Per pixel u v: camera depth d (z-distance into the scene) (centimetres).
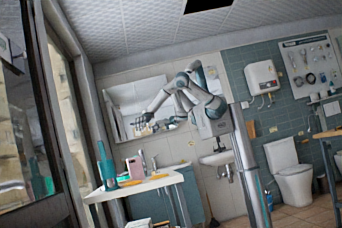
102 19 337.2
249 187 242.9
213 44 485.6
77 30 346.6
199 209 402.2
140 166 209.6
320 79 470.7
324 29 479.7
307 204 394.3
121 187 192.3
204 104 228.3
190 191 403.8
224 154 410.9
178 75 222.9
